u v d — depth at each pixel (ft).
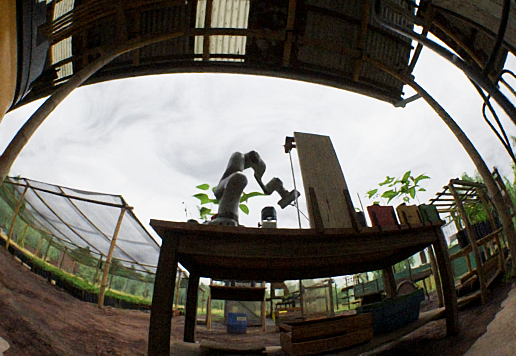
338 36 6.040
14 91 1.066
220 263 3.978
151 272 28.566
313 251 2.622
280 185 5.468
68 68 5.788
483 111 1.997
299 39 5.664
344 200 3.077
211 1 4.969
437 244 2.747
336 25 5.777
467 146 3.065
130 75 6.342
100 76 6.140
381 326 2.451
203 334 7.603
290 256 2.558
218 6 5.394
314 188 3.175
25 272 4.590
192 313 3.430
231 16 5.669
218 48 6.461
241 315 9.735
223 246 2.569
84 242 21.012
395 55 6.177
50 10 3.202
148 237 16.217
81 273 63.754
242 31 5.504
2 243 6.454
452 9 1.936
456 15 1.921
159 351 1.536
